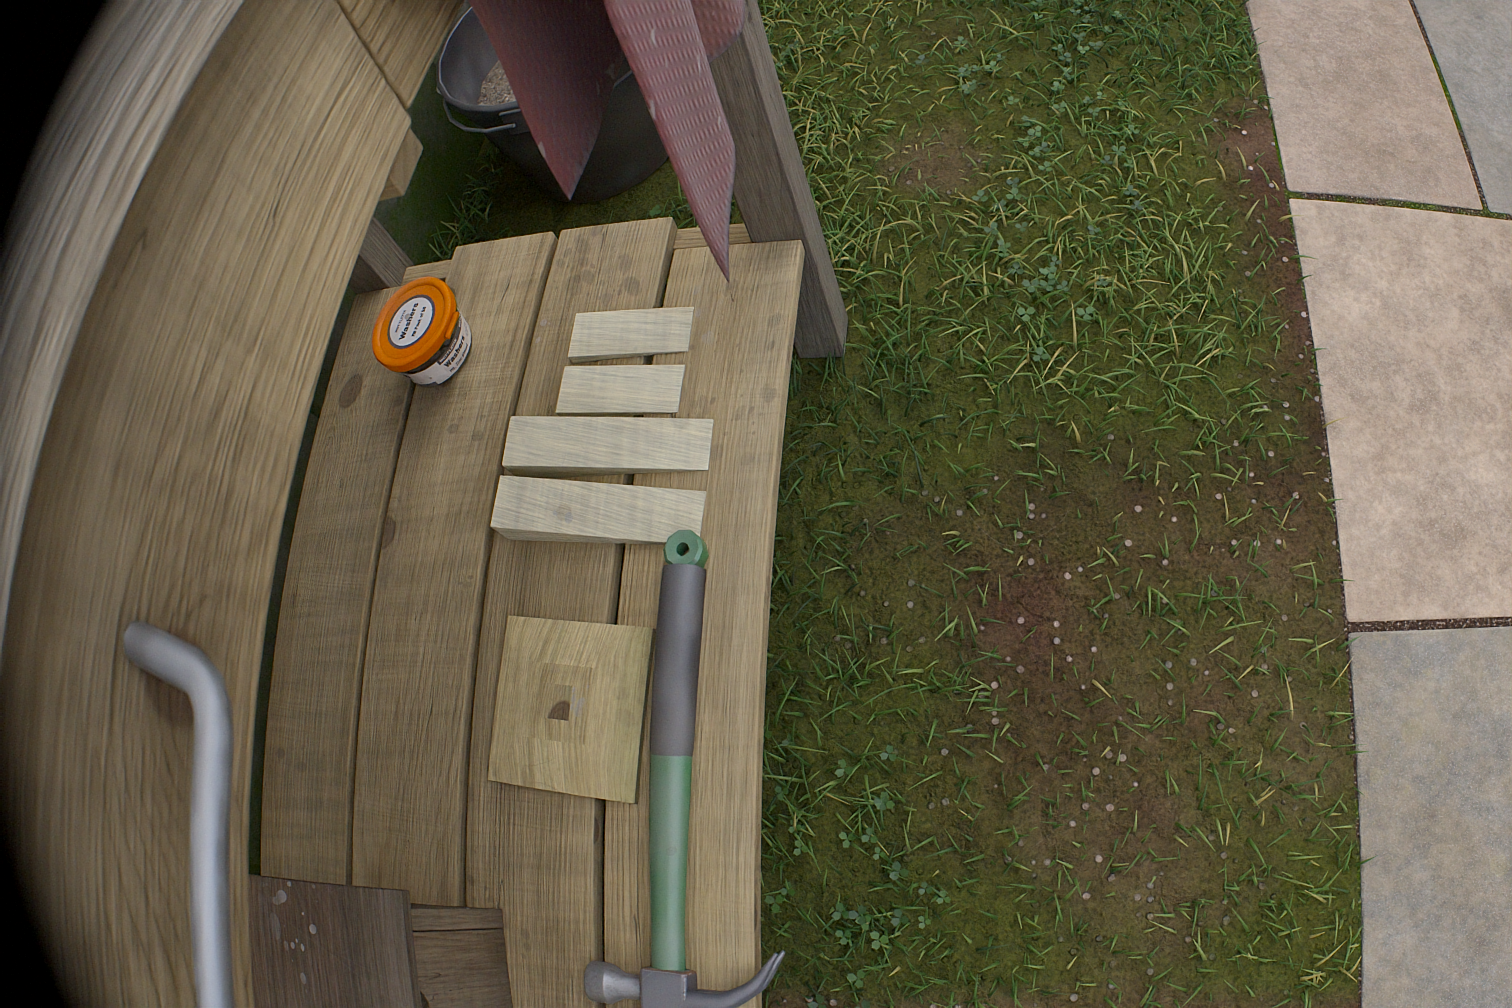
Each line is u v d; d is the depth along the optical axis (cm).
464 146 100.1
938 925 77.4
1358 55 108.2
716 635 64.4
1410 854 78.8
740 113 60.0
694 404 69.8
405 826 59.4
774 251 74.1
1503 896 77.3
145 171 10.4
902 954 76.5
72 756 10.5
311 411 75.8
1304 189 100.7
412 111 87.0
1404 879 78.1
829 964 76.2
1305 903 77.5
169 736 13.7
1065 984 75.7
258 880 38.8
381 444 69.1
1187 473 90.1
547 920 57.8
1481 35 111.3
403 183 23.6
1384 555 87.6
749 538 66.6
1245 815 80.3
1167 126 103.4
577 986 56.4
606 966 55.0
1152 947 76.7
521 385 72.1
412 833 59.2
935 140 102.4
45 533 10.2
